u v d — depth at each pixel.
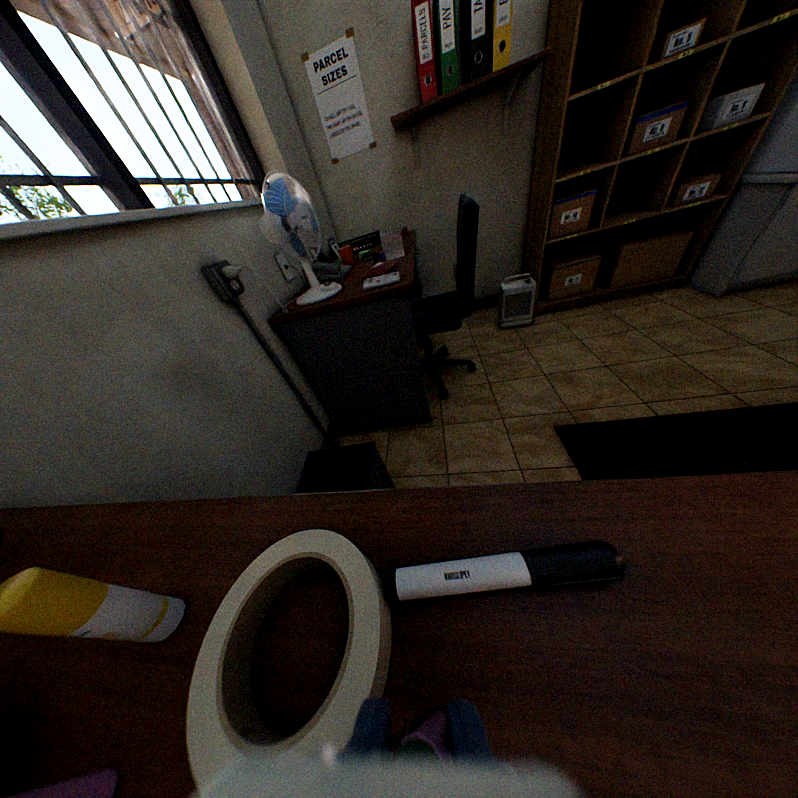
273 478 0.917
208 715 0.119
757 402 0.958
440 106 1.326
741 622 0.113
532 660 0.121
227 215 0.865
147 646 0.171
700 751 0.094
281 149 1.278
